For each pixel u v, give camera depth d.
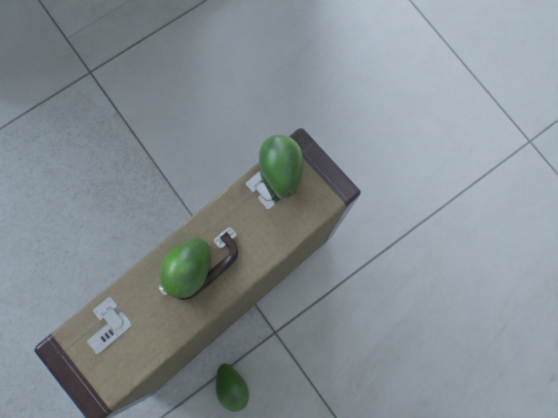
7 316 1.100
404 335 1.117
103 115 1.196
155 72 1.220
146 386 0.795
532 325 1.129
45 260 1.126
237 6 1.261
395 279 1.140
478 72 1.245
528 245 1.164
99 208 1.152
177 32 1.243
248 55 1.236
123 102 1.203
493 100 1.233
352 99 1.222
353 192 0.792
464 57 1.252
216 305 0.753
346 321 1.119
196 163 1.179
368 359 1.104
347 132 1.205
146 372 0.731
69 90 1.205
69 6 1.248
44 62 1.218
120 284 0.754
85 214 1.148
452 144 1.207
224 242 0.761
